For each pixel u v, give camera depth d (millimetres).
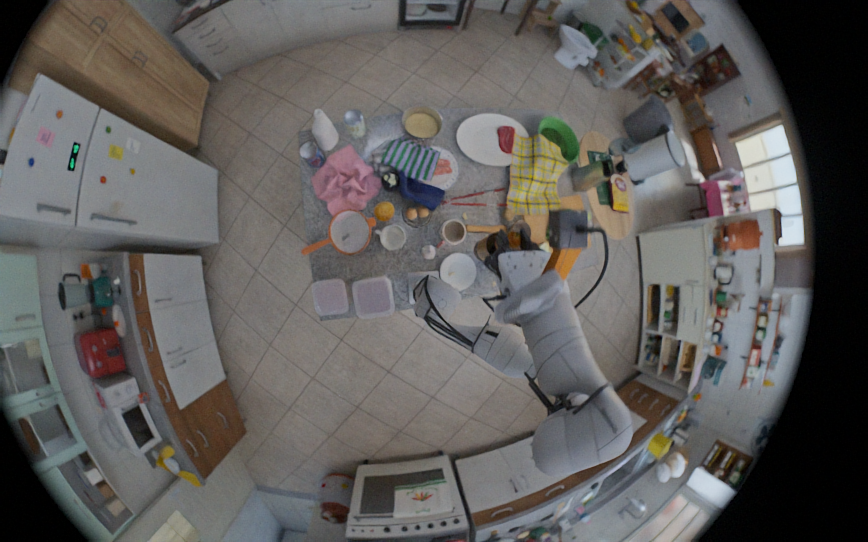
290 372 1633
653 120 1274
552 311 234
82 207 449
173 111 1225
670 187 1709
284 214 1693
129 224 763
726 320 567
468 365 1634
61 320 415
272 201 1698
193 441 882
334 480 1440
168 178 1086
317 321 1654
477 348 467
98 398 462
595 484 676
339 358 1640
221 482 1139
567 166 914
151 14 738
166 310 1085
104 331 639
